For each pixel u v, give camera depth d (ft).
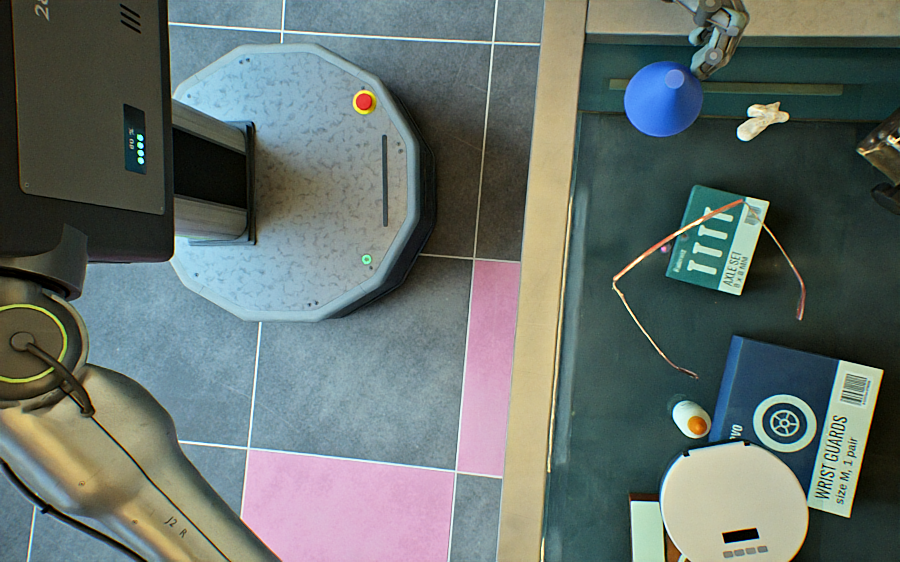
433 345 6.095
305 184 5.360
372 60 6.167
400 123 5.277
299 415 6.239
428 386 6.099
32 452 2.302
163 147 2.972
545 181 2.879
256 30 6.299
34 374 2.277
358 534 6.170
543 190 2.879
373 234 5.295
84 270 2.514
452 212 6.078
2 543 6.559
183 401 6.368
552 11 2.878
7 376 2.241
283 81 5.382
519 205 6.007
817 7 2.758
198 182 4.674
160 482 2.463
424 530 6.099
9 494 6.556
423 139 5.821
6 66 2.199
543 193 2.879
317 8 6.227
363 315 6.172
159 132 2.938
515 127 6.013
